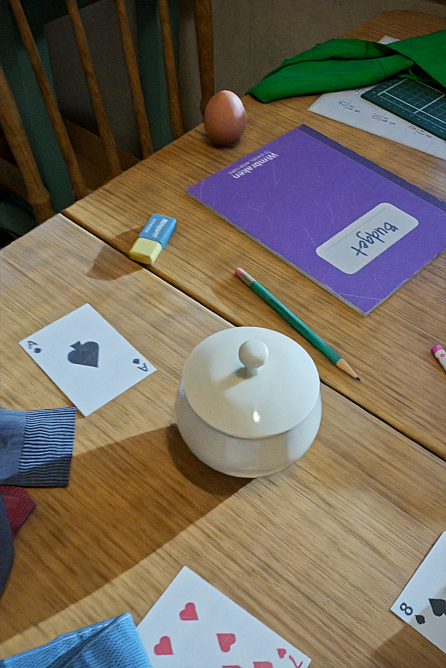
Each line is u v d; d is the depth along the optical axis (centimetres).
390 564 40.6
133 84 97.1
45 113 106.6
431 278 56.9
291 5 108.1
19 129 85.0
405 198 63.2
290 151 67.6
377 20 88.2
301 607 38.8
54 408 46.9
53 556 40.3
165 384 48.8
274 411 38.7
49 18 100.3
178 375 49.4
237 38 119.3
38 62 84.9
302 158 66.9
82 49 88.8
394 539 41.6
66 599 38.7
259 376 39.8
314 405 39.6
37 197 91.8
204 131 70.1
